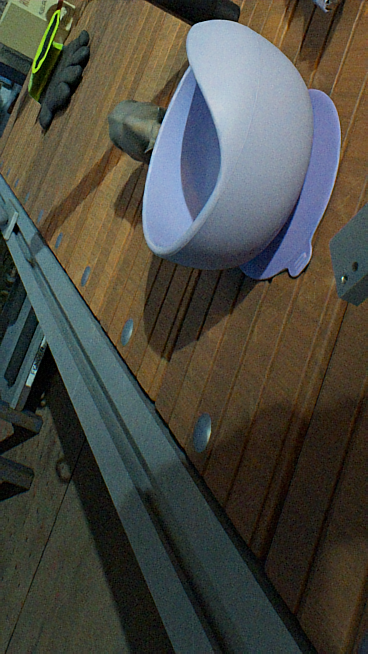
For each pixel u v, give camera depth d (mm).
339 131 348
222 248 326
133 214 582
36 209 953
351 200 318
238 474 315
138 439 409
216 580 294
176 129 424
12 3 1322
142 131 476
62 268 733
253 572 278
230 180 312
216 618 303
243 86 321
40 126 1208
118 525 1651
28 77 1670
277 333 328
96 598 1606
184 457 366
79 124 923
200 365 381
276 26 472
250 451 310
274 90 328
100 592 1600
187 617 301
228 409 339
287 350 316
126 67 813
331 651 229
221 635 295
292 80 341
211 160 421
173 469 361
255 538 287
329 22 406
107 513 1725
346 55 377
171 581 323
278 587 262
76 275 658
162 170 415
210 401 357
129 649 1404
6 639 1967
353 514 243
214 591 311
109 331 523
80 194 770
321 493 261
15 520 2284
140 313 485
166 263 478
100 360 513
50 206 880
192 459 350
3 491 2513
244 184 314
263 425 309
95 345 535
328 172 340
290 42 442
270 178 317
